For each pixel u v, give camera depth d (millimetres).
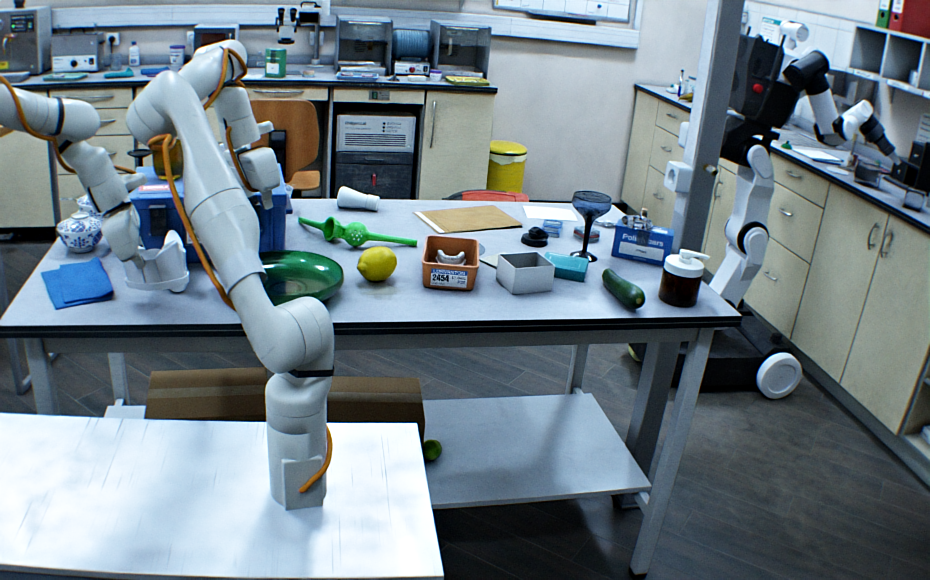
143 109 1101
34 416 1298
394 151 4206
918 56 3075
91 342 1461
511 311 1624
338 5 4304
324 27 4343
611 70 4817
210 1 4130
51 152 2694
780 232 3437
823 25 3814
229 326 1461
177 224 1655
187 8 4064
